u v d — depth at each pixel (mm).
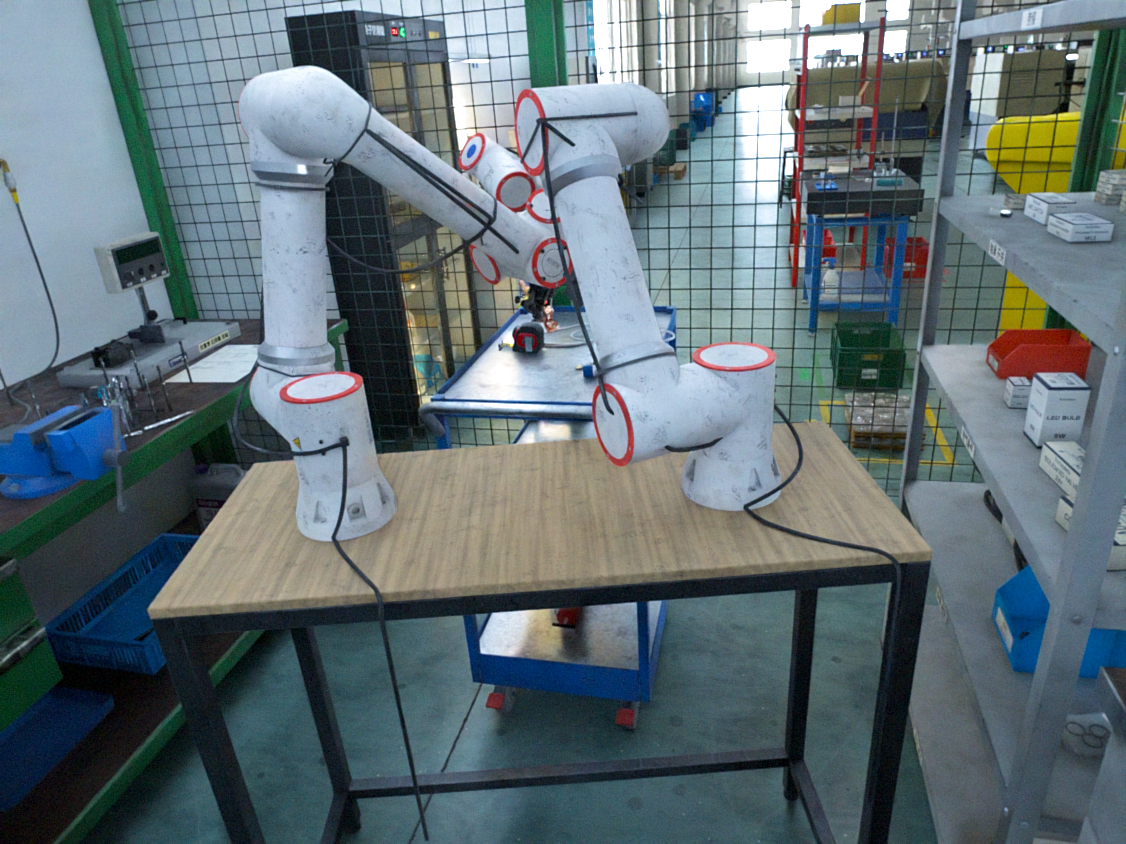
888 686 1088
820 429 1342
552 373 1771
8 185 2028
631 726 1901
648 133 1096
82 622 2122
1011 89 10707
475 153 1505
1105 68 1808
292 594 1002
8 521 1380
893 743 1128
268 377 1165
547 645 1937
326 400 1049
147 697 1901
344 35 2882
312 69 997
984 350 1747
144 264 2249
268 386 1169
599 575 995
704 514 1113
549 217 1314
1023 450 1302
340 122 978
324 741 1599
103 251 2124
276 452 1089
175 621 1002
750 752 1680
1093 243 1193
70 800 1626
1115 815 772
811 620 1511
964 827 1474
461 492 1223
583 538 1077
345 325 2476
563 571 1008
